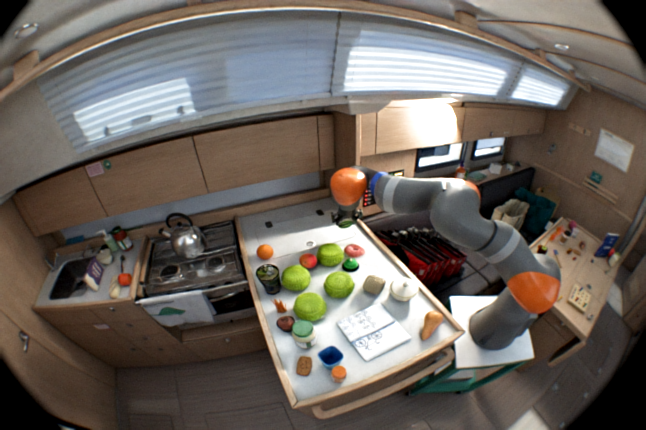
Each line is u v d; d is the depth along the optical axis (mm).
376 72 767
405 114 1105
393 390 574
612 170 1059
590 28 181
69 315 747
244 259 1079
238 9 357
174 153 1035
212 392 1107
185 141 1027
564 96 1173
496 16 424
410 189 717
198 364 1296
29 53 192
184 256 1119
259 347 1397
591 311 635
